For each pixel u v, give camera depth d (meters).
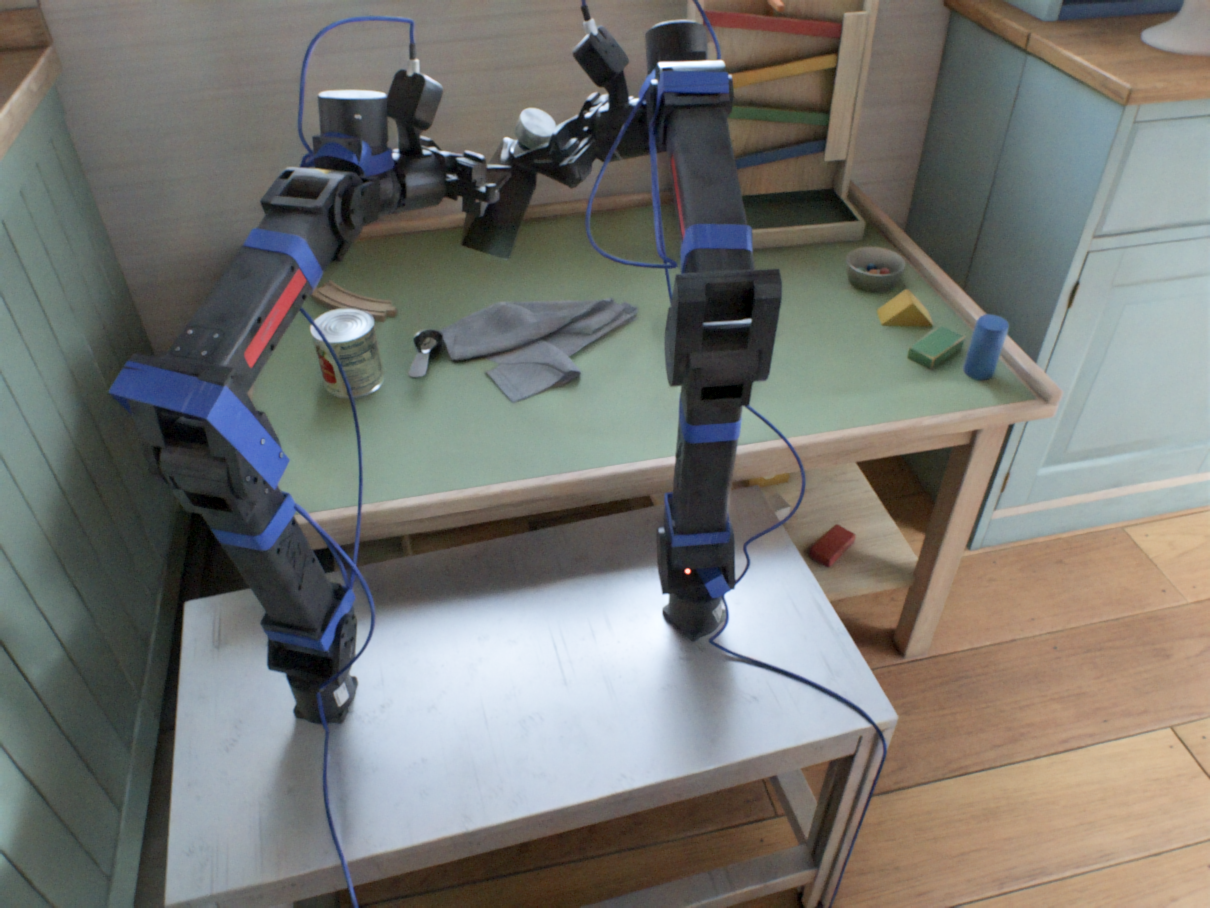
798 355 1.277
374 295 1.422
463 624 1.062
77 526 1.192
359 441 0.974
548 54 1.456
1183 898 1.253
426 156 0.915
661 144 0.867
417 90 0.872
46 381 1.164
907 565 1.506
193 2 1.304
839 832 1.102
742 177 1.560
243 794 0.906
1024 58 1.376
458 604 1.085
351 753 0.939
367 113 0.830
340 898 1.285
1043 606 1.648
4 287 1.083
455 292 1.423
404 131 0.898
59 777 1.031
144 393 0.659
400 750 0.940
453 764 0.927
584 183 1.610
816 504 1.618
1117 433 1.624
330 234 0.804
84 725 1.118
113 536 1.312
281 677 1.011
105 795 1.145
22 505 1.047
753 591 1.090
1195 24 1.250
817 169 1.569
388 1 1.358
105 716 1.185
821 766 1.423
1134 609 1.637
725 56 1.424
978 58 1.487
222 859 0.856
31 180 1.206
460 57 1.431
